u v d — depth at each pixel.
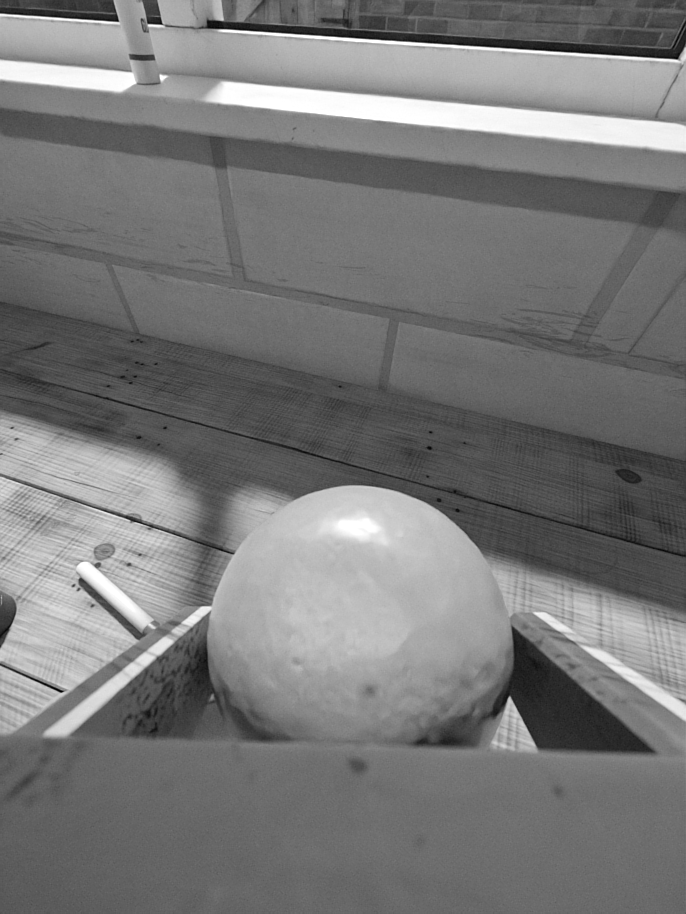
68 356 0.532
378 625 0.064
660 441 0.450
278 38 0.387
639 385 0.409
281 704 0.063
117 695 0.054
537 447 0.450
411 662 0.062
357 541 0.070
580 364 0.412
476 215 0.343
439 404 0.494
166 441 0.437
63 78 0.380
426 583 0.067
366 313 0.448
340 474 0.414
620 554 0.363
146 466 0.412
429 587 0.066
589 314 0.374
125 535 0.358
